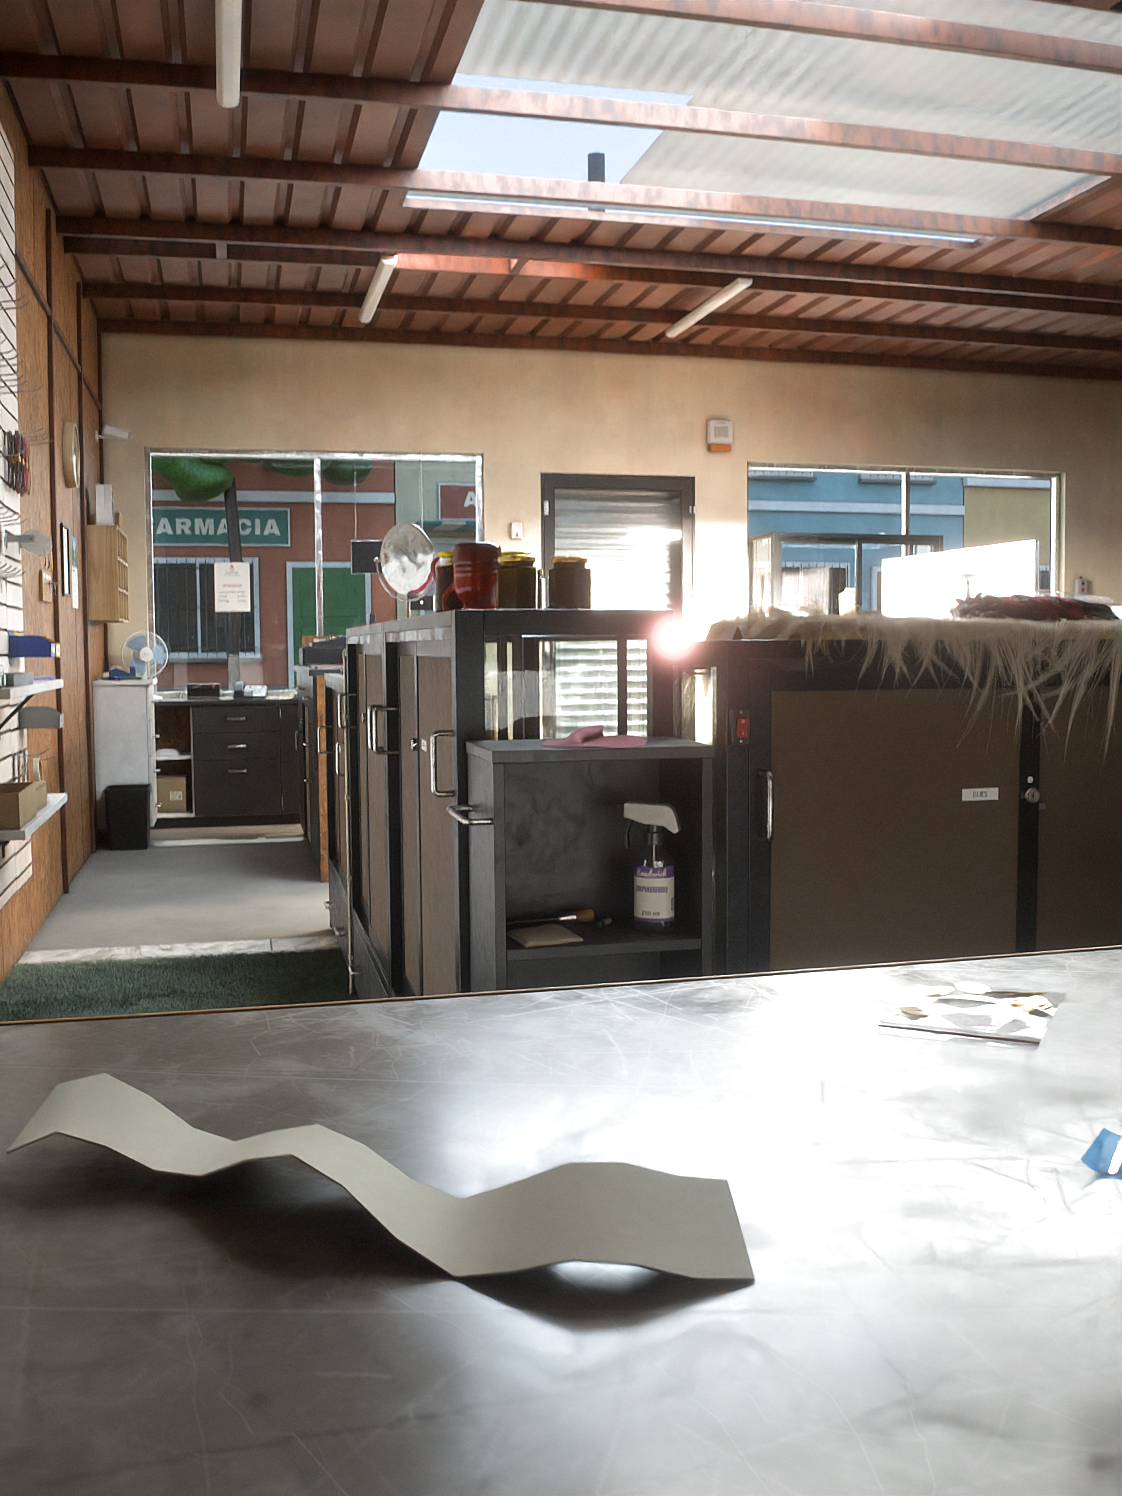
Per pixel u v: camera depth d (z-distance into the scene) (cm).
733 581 888.3
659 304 768.7
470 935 209.4
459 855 210.3
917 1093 29.5
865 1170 25.2
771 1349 18.7
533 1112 28.5
